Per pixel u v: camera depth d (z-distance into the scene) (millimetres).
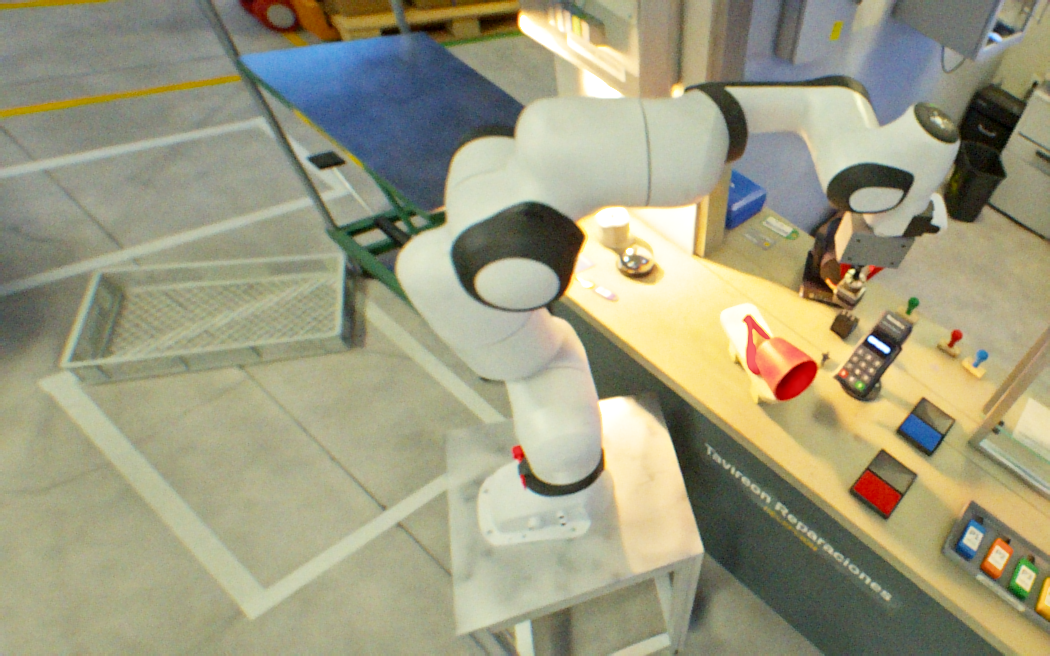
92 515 1454
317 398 1797
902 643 1317
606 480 1043
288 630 1420
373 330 1998
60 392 1606
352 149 1455
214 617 1396
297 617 1441
